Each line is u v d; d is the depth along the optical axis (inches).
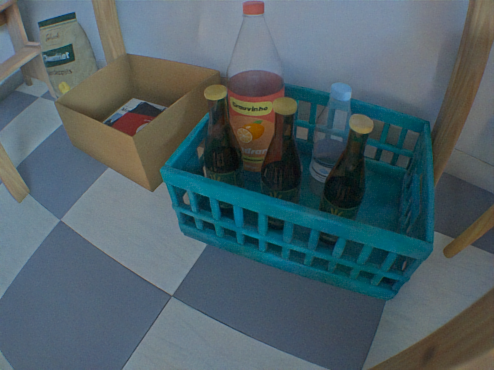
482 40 12.18
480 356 4.29
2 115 34.74
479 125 19.43
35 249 19.86
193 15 25.48
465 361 4.79
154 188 23.42
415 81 20.41
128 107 30.80
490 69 15.95
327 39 21.79
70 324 16.17
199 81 26.65
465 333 5.49
